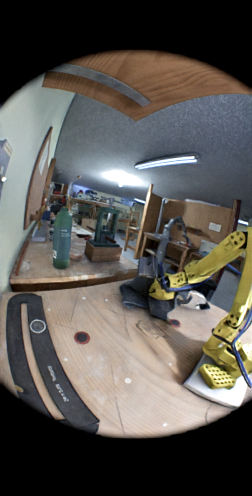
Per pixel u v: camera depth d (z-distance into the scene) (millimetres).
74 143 1342
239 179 1224
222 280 3088
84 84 74
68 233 415
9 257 276
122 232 7936
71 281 415
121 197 7040
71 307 246
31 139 225
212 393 59
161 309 306
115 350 170
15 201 297
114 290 370
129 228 3868
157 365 147
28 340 114
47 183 1500
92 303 285
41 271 367
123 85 88
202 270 187
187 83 59
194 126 695
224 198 2278
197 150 1074
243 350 87
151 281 375
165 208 3508
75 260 546
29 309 174
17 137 121
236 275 3850
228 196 2054
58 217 381
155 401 72
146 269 260
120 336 206
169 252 3391
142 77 66
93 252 563
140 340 204
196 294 321
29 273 324
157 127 880
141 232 3332
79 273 447
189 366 139
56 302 242
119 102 141
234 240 137
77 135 1123
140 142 1251
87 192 5203
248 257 116
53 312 209
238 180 1266
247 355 74
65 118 717
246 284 108
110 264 609
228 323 116
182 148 1150
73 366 112
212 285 1629
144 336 217
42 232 832
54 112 287
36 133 240
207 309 336
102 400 66
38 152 423
